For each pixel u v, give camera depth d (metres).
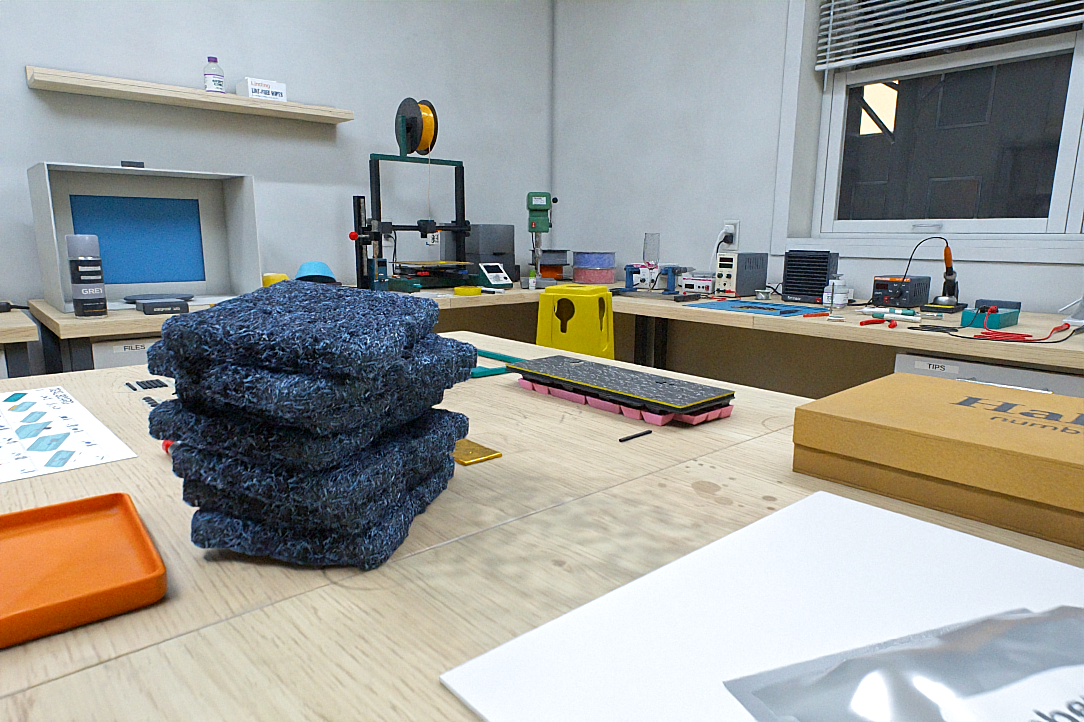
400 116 2.510
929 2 2.135
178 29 2.269
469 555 0.339
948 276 1.986
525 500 0.409
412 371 0.346
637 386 0.613
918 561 0.332
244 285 2.191
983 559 0.335
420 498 0.385
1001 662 0.209
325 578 0.316
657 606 0.290
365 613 0.287
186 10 2.276
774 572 0.320
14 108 2.028
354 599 0.298
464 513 0.389
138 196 2.087
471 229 2.905
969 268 2.074
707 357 2.829
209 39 2.332
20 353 1.573
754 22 2.501
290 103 2.380
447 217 3.046
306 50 2.544
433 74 2.899
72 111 2.117
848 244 2.329
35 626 0.266
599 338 1.226
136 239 2.106
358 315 0.348
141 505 0.398
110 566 0.318
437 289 2.596
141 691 0.239
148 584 0.289
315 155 2.622
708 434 0.545
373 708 0.231
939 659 0.209
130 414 0.593
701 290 2.500
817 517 0.382
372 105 2.742
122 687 0.241
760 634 0.270
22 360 1.577
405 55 2.804
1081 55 1.955
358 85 2.693
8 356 1.560
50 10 2.050
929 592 0.304
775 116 2.482
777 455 0.495
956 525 0.379
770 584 0.309
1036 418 0.430
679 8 2.734
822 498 0.409
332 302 0.366
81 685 0.242
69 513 0.368
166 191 2.134
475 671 0.246
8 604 0.287
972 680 0.200
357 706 0.232
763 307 2.005
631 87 2.963
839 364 2.411
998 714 0.188
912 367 1.583
